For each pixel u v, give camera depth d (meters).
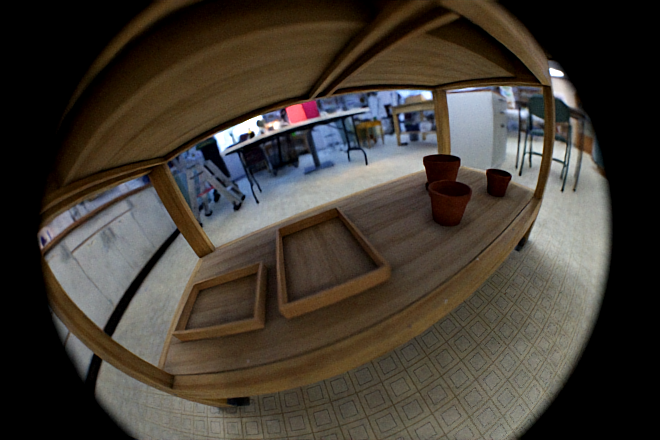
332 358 0.221
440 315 0.264
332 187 1.654
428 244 0.366
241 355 0.247
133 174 0.314
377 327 0.247
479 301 0.388
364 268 0.360
